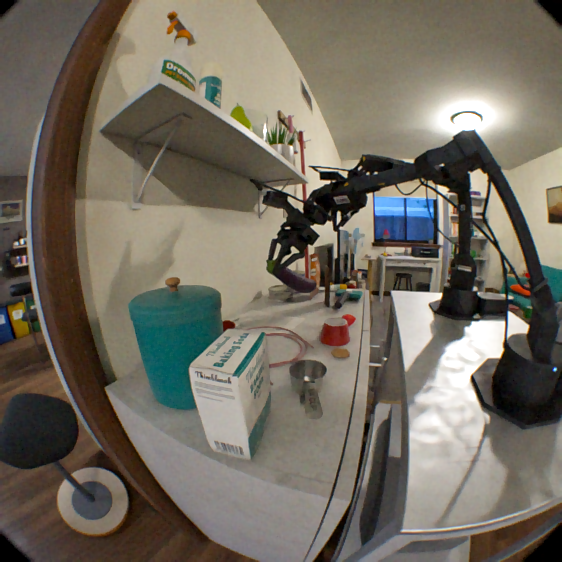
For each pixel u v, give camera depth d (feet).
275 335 1.592
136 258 1.185
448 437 0.579
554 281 4.087
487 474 0.322
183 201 1.517
